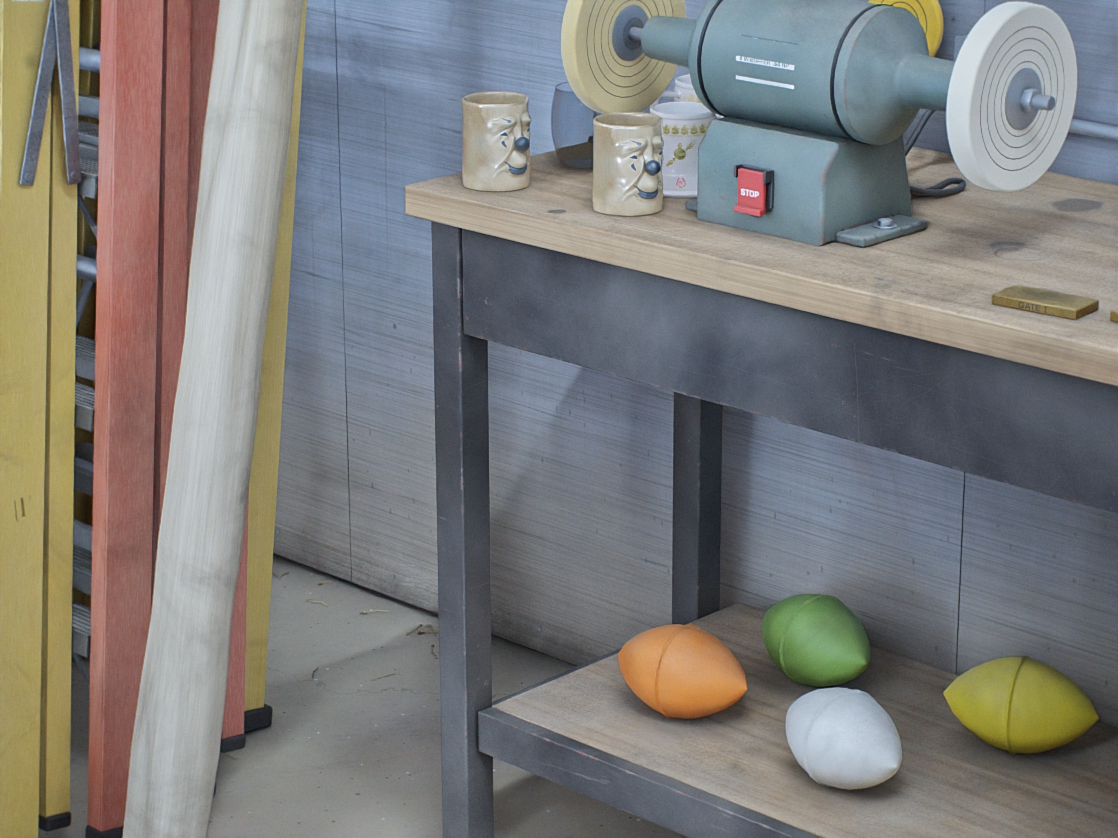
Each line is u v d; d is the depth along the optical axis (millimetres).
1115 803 3443
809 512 3976
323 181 4534
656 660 3633
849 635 3709
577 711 3707
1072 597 3692
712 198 3310
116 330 3680
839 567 3961
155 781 3462
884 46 3152
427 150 4348
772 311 3178
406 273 4447
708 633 3670
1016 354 2915
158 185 3691
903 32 3172
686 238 3252
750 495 4047
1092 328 2901
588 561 4311
